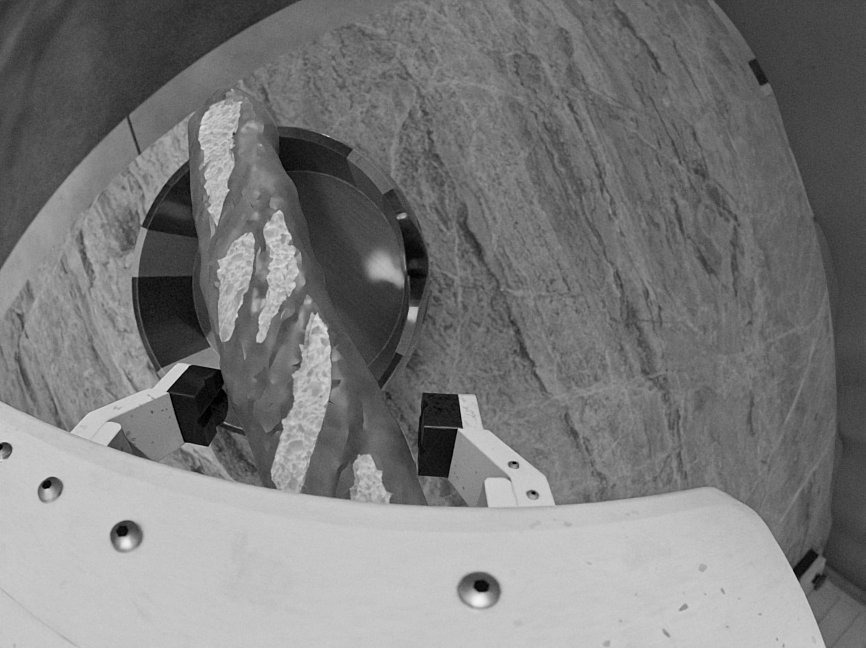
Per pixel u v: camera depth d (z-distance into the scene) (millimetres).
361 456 87
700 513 54
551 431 292
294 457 86
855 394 328
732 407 316
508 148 263
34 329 231
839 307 326
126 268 240
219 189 105
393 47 244
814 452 357
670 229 285
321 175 233
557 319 282
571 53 258
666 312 292
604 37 259
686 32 265
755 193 293
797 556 400
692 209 285
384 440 91
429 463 93
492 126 260
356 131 250
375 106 250
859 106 168
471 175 263
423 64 249
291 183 115
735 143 284
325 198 236
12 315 224
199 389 86
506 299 276
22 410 235
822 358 335
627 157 273
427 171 259
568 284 280
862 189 214
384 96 249
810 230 309
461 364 278
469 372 279
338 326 99
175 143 234
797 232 306
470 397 101
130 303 244
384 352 233
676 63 268
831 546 404
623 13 257
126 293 243
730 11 257
